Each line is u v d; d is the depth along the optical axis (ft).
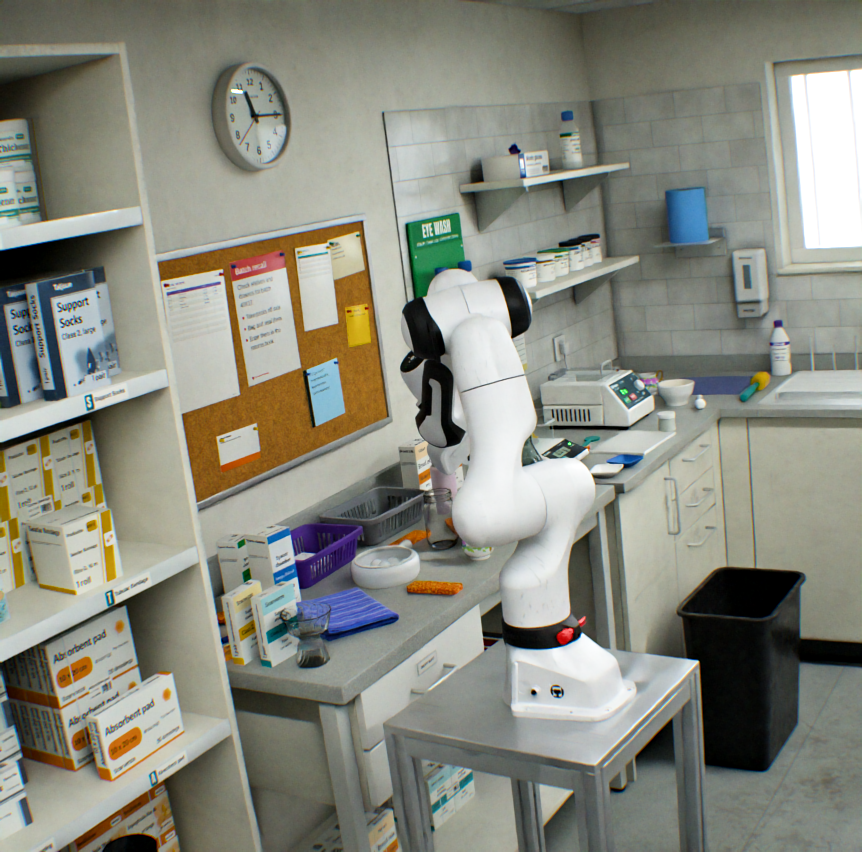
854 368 14.295
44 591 6.629
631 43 14.739
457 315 6.558
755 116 14.169
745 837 10.352
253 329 9.622
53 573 6.570
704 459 12.968
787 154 14.493
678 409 13.436
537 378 13.892
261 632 7.744
